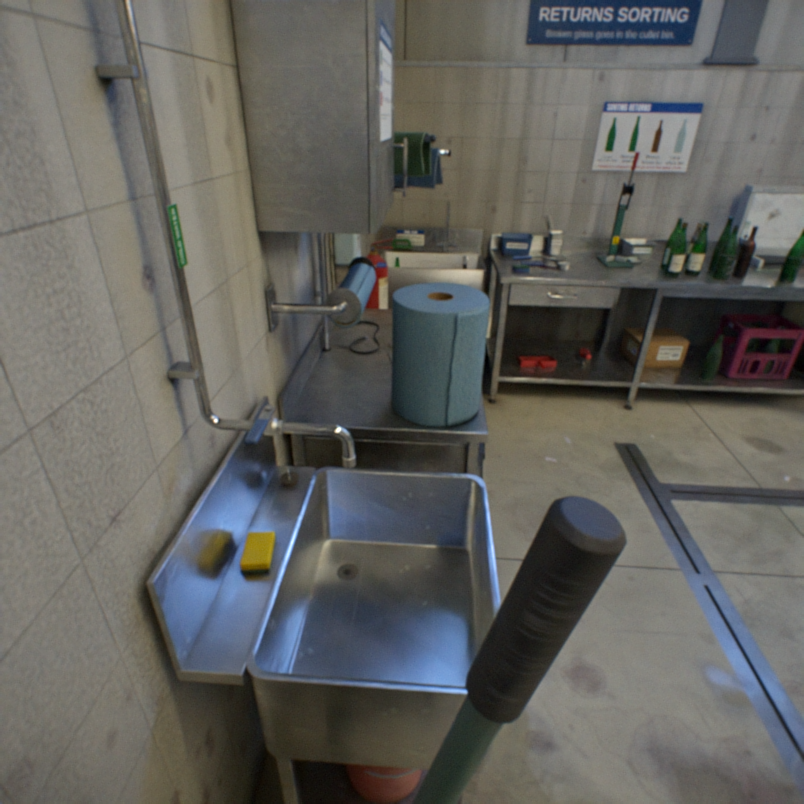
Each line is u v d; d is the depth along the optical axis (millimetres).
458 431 1497
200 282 959
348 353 1979
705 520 2486
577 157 3412
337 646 1209
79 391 639
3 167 512
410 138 1864
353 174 1171
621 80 3187
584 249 3656
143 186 758
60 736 633
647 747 1580
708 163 3378
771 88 3155
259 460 1251
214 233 1010
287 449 1620
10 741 554
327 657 1184
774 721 1655
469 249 3700
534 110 3297
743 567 2227
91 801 700
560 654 1851
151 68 765
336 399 1656
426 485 1391
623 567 2217
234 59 1069
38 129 554
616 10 3015
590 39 3091
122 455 736
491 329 4044
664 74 3157
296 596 1195
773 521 2487
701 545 2339
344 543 1501
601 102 3251
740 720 1656
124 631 761
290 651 1162
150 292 790
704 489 2696
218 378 1061
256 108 1119
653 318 3119
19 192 533
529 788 1479
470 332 1391
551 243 3516
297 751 987
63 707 636
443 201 3603
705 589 2119
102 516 696
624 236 3636
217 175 1012
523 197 3555
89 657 682
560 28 3075
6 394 528
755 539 2378
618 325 3958
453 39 3143
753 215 3336
